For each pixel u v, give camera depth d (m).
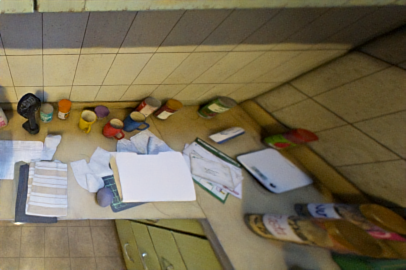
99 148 0.621
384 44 0.434
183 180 0.497
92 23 0.400
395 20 0.399
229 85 0.624
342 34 0.432
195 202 0.500
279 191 0.499
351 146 0.483
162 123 0.694
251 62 0.519
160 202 0.501
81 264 1.057
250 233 0.449
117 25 0.405
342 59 0.495
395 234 0.383
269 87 0.637
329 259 0.412
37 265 1.057
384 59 0.435
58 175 0.537
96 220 1.210
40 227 1.188
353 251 0.306
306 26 0.411
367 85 0.458
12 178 0.554
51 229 1.179
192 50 0.475
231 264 0.411
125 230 0.970
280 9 0.374
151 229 0.732
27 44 0.453
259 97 0.687
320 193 0.510
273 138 0.591
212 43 0.454
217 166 0.562
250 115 0.710
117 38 0.438
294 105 0.591
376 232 0.405
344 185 0.489
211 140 0.637
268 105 0.660
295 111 0.589
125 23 0.401
